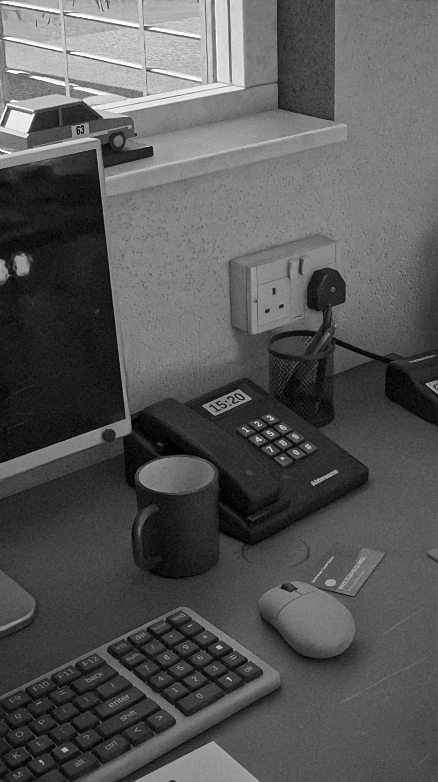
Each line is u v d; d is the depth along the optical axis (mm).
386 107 1633
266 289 1540
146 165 1413
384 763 1012
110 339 1233
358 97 1596
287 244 1589
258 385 1642
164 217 1464
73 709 1048
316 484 1381
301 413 1588
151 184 1407
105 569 1282
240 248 1551
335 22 1535
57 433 1221
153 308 1494
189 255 1504
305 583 1193
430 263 1780
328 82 1572
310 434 1451
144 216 1445
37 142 1355
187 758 1022
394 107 1642
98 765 996
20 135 1352
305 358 1512
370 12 1565
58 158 1149
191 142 1502
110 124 1411
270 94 1641
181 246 1492
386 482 1428
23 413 1191
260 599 1193
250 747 1034
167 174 1416
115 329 1234
